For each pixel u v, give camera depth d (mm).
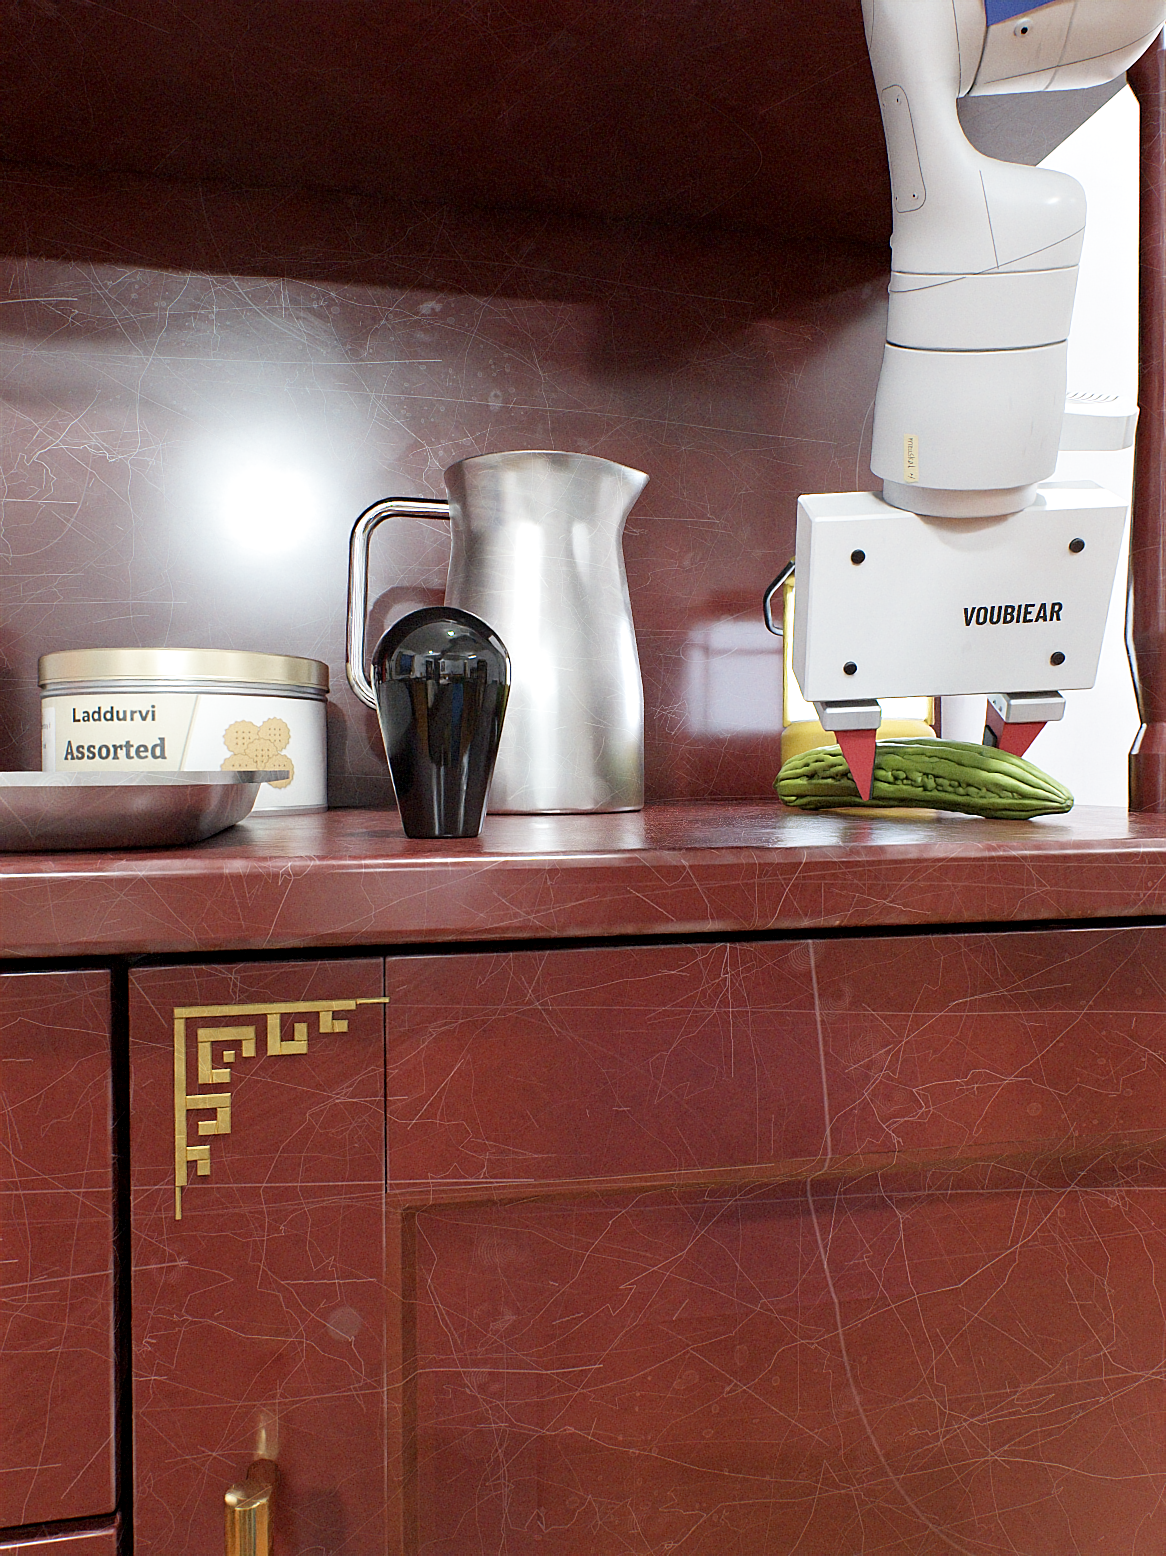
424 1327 323
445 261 737
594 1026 325
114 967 302
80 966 298
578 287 755
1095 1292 361
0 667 682
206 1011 302
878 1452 346
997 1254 356
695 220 760
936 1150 349
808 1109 339
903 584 465
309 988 308
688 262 772
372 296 727
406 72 597
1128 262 874
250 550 712
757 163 688
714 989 333
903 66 372
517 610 560
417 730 364
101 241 692
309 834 402
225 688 555
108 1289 298
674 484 770
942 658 482
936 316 408
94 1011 296
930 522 452
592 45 575
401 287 731
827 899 329
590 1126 325
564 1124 323
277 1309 307
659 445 768
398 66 591
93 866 288
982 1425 353
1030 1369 357
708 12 551
